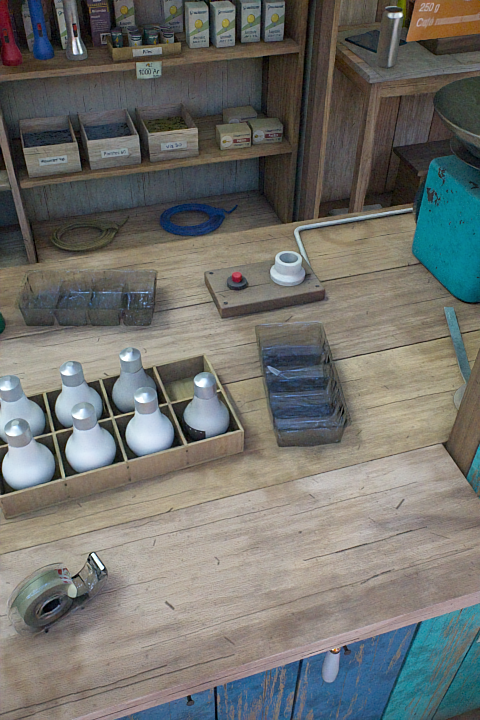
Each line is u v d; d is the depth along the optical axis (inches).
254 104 104.15
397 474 33.15
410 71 87.28
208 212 106.85
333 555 29.90
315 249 46.99
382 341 40.20
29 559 29.54
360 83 91.52
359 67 88.44
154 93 98.42
